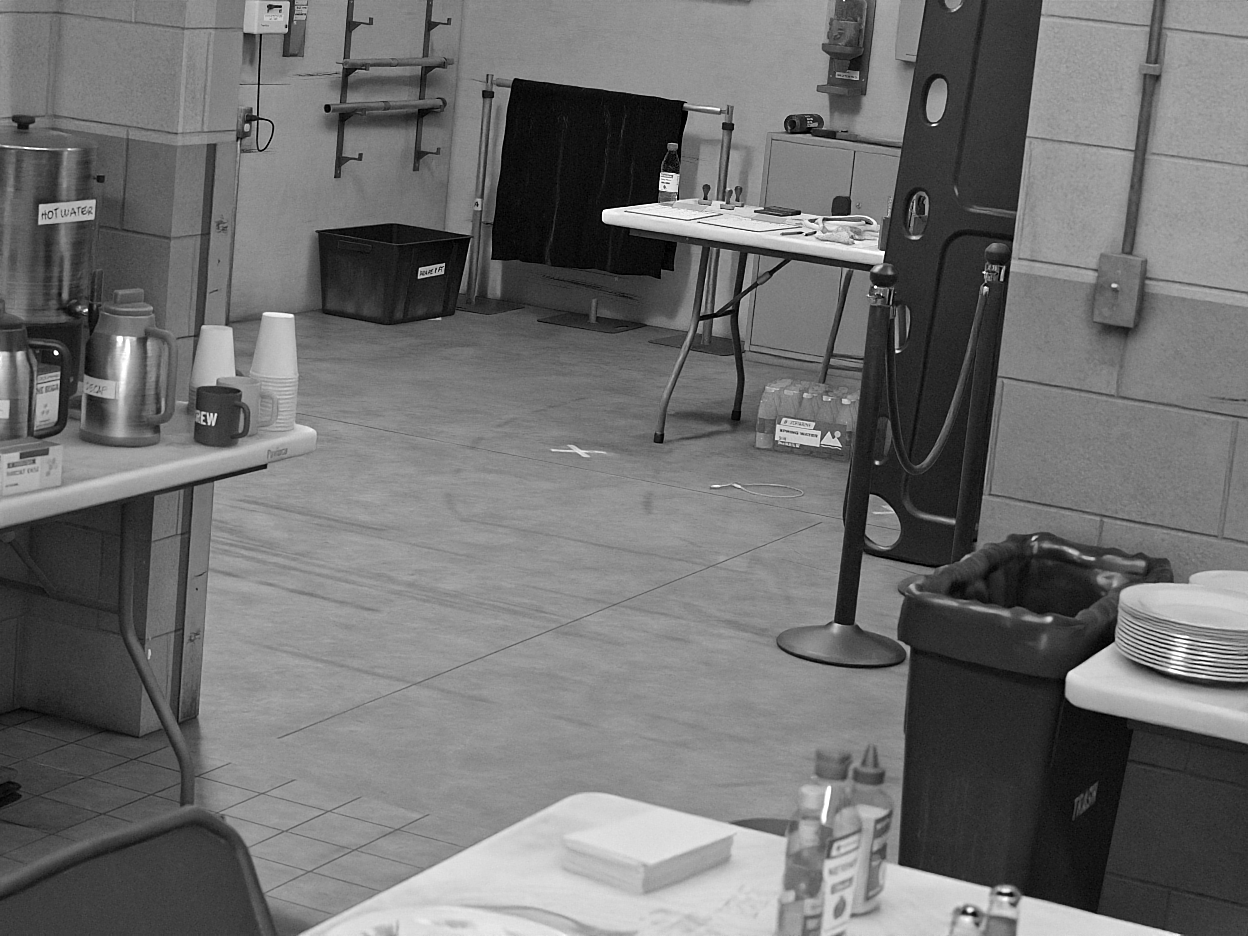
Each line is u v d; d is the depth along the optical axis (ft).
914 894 9.983
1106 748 14.982
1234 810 15.503
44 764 18.077
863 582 25.199
